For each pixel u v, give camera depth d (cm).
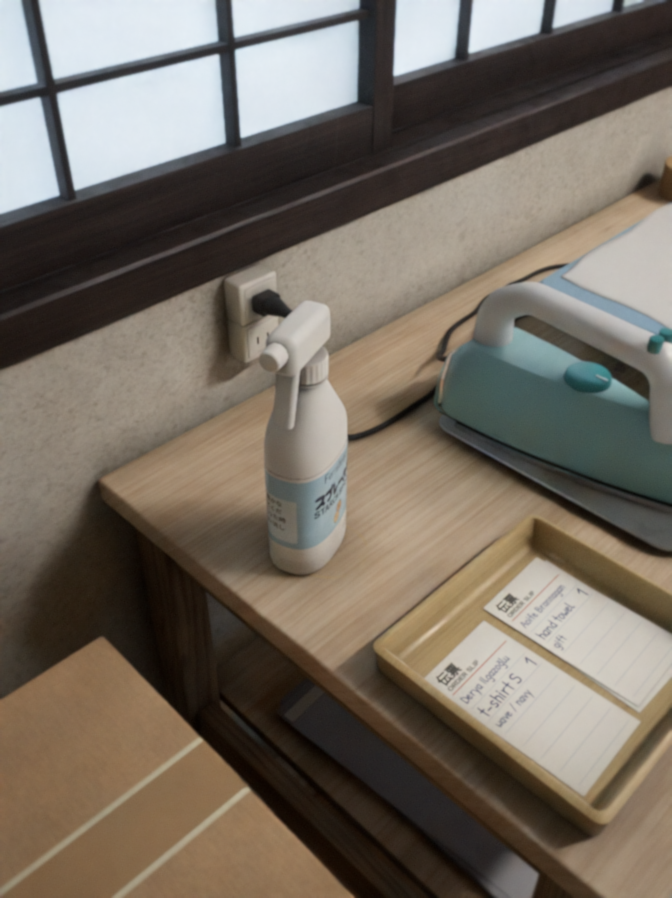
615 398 75.8
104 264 73.2
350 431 86.4
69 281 70.8
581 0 117.6
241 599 69.5
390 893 83.7
